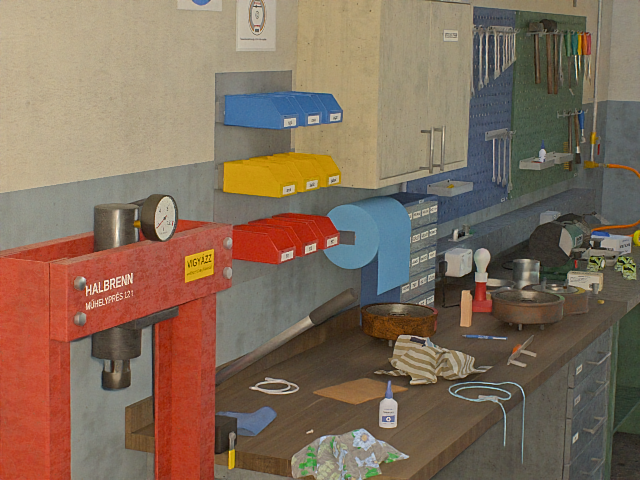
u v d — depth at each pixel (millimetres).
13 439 2279
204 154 3342
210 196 3388
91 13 2849
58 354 2249
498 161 5470
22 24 2638
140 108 3055
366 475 2850
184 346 2778
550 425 4378
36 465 2265
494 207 5620
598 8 6888
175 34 3168
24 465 2276
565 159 6187
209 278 2630
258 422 3144
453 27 4204
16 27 2622
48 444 2249
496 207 5646
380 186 3757
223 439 2806
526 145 5908
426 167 4020
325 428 3174
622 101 7352
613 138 7398
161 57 3119
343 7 3694
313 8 3731
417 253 4544
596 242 5351
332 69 3731
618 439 6210
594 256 5458
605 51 7237
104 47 2903
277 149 3705
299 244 3505
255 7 3516
